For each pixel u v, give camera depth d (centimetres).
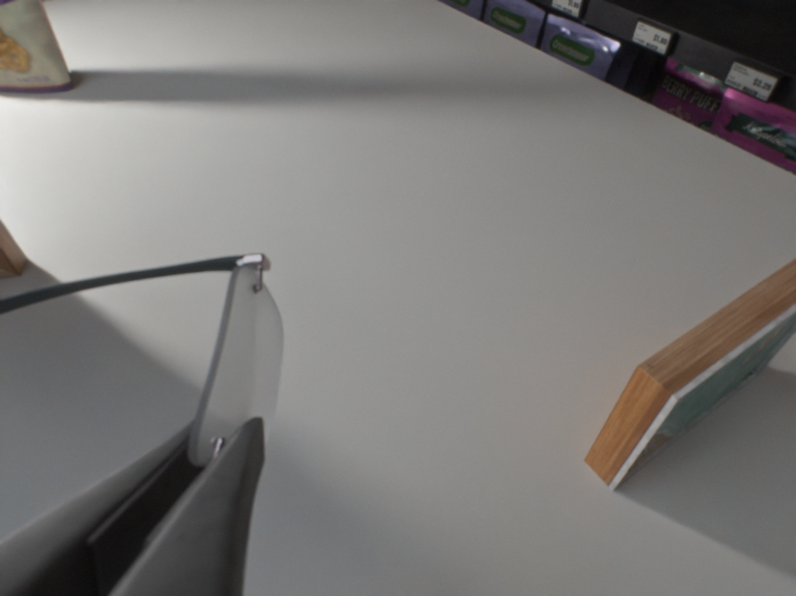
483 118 61.7
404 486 31.5
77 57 71.6
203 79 67.6
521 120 61.5
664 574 28.4
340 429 34.0
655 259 45.5
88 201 50.0
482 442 33.5
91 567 8.6
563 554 29.0
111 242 46.0
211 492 10.0
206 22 80.7
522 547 29.2
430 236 47.1
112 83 66.5
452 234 47.4
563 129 60.2
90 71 68.7
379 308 41.2
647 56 101.7
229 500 9.7
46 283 42.5
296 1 87.5
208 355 37.9
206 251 45.4
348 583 27.9
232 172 53.5
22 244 45.7
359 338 39.1
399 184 52.5
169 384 36.2
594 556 28.9
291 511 30.4
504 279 43.6
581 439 33.7
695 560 28.9
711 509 30.8
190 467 12.6
